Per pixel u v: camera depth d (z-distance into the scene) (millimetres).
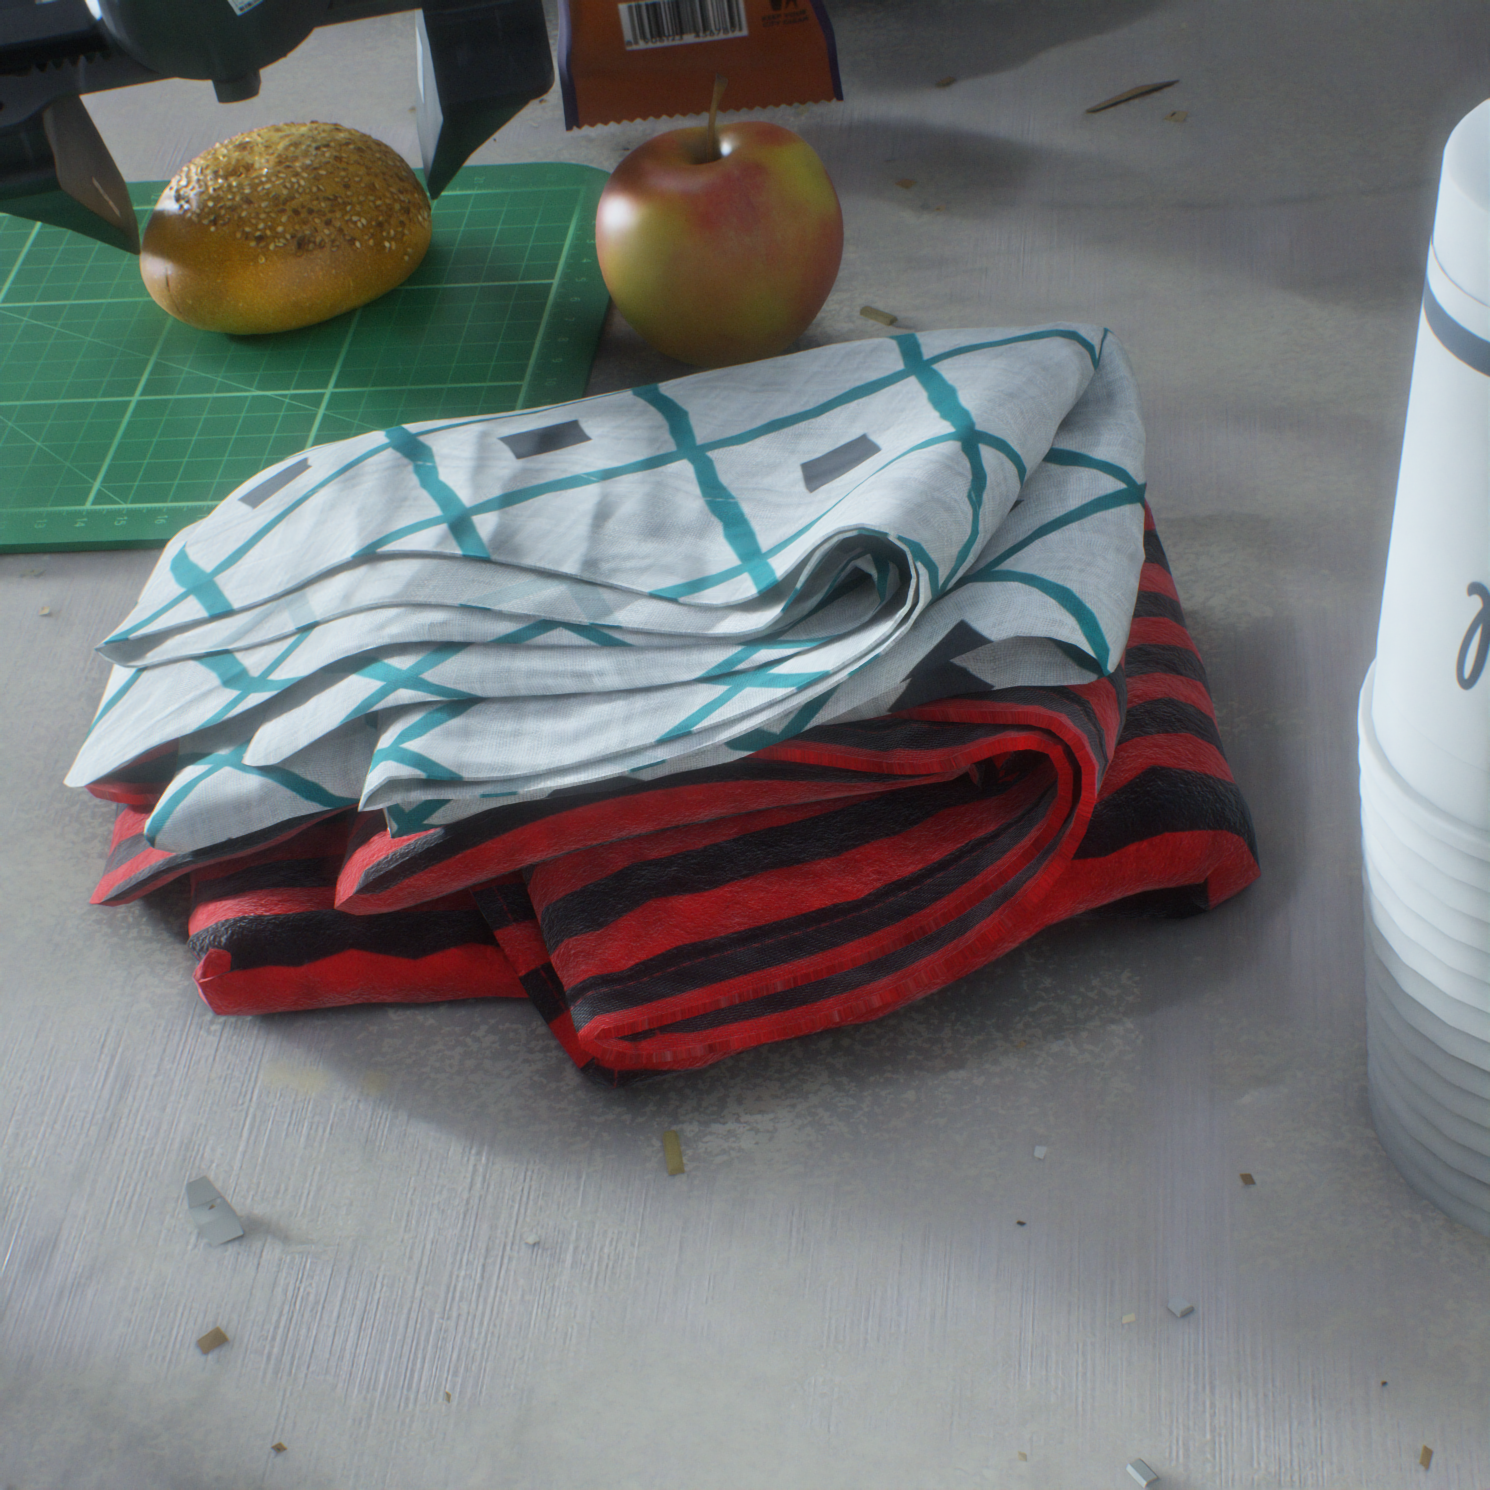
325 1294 730
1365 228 1004
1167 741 787
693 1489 680
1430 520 645
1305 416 935
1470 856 663
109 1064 790
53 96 952
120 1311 732
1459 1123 698
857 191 1049
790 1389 697
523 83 962
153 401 995
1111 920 792
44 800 866
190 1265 740
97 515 953
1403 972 693
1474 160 623
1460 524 638
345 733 803
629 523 817
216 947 794
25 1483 699
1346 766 824
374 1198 749
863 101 1091
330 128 1029
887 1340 704
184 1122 773
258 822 798
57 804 864
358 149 1019
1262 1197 723
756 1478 680
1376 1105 728
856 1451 683
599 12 1057
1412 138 1039
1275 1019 762
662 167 956
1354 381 945
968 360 838
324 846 821
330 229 1001
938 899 759
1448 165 624
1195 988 772
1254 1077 749
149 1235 748
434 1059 780
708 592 791
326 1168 758
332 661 806
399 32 1158
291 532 865
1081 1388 689
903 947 756
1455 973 680
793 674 759
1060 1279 712
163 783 842
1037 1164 737
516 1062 777
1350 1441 672
